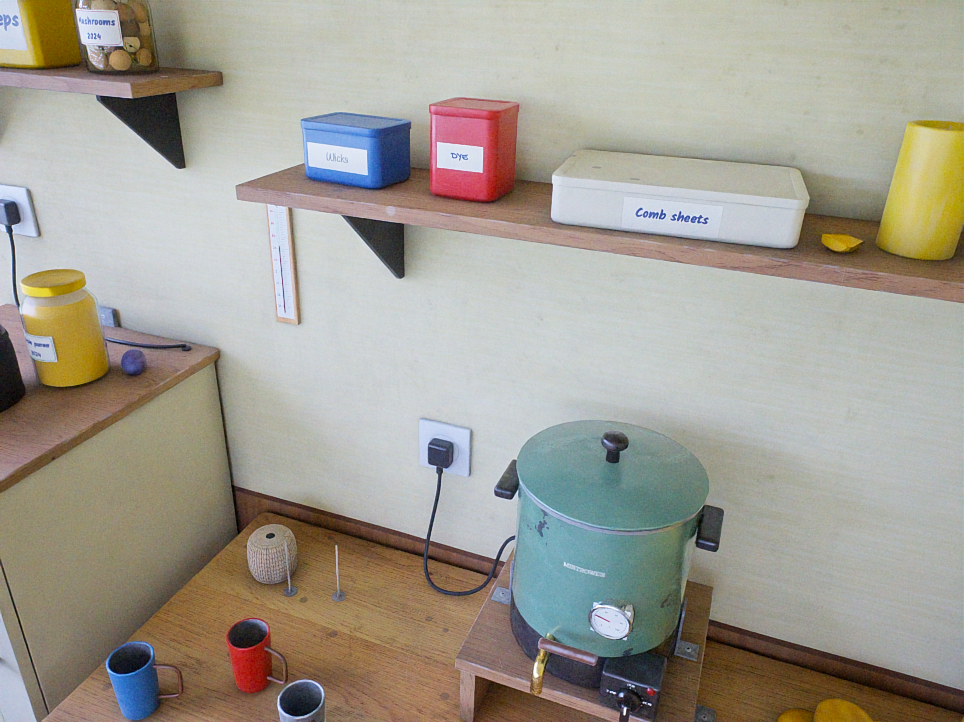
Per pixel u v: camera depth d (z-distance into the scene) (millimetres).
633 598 817
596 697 868
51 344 1071
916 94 764
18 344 1237
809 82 793
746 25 793
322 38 968
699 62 823
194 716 976
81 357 1100
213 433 1288
